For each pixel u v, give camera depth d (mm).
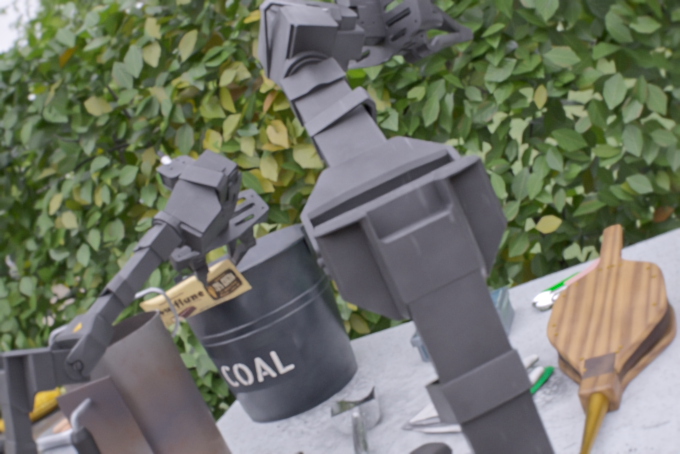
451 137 1435
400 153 459
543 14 1231
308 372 1158
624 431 711
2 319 1860
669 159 1285
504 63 1310
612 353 798
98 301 776
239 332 1129
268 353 1137
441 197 387
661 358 811
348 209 452
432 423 908
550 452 376
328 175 465
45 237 1698
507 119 1383
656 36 1212
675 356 798
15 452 653
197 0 1455
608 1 1387
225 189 867
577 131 1300
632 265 925
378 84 1396
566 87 1297
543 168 1360
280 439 1103
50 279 1880
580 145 1317
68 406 846
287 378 1150
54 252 1721
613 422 737
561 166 1332
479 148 1426
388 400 1071
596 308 891
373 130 494
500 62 1311
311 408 1168
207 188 854
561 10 1322
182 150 1544
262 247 1354
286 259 1136
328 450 995
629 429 709
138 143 1584
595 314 881
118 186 1672
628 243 1542
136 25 1766
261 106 2186
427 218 380
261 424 1198
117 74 1511
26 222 2057
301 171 1451
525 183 1389
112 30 1488
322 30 570
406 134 1678
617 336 821
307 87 553
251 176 1488
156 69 1545
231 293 1073
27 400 671
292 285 1141
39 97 1609
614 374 767
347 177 458
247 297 1114
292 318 1141
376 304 387
